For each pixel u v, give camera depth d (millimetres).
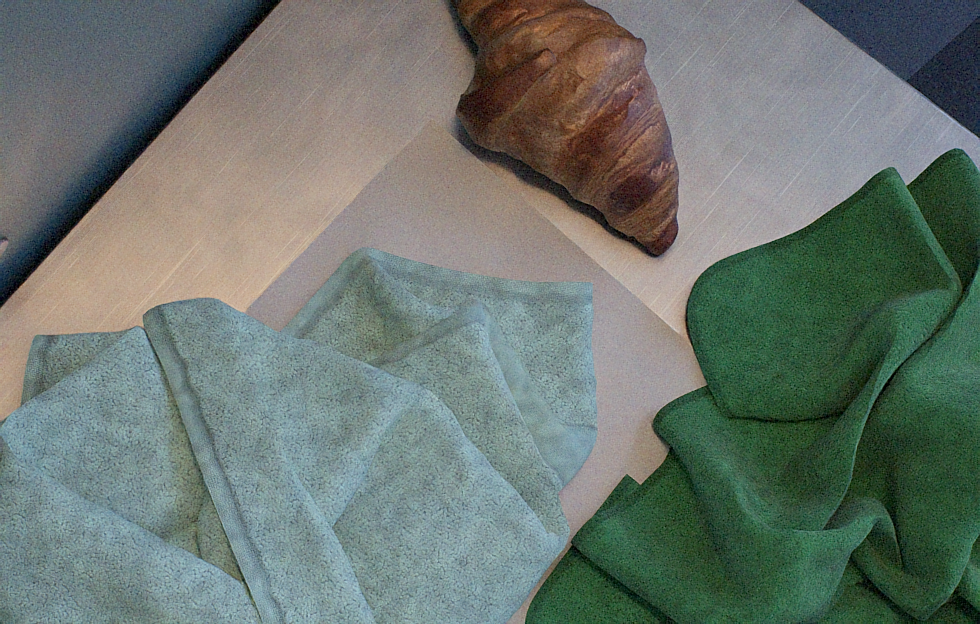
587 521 940
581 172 960
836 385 955
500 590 934
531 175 994
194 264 978
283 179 989
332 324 973
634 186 960
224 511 921
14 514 909
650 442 969
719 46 1011
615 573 938
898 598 934
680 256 988
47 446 931
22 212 933
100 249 978
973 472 919
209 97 996
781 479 955
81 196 981
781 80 1008
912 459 941
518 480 946
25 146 886
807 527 925
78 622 913
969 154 1004
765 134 1002
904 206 963
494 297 976
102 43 881
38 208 946
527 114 956
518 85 945
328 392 947
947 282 953
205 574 913
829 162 1001
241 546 920
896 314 939
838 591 947
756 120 1004
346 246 983
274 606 916
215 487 922
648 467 966
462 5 982
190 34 957
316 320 973
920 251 960
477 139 970
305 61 1001
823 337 975
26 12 801
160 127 1007
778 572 910
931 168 988
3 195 902
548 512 943
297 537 922
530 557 931
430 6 1009
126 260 978
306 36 1004
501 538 928
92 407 938
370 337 972
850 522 921
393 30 1006
